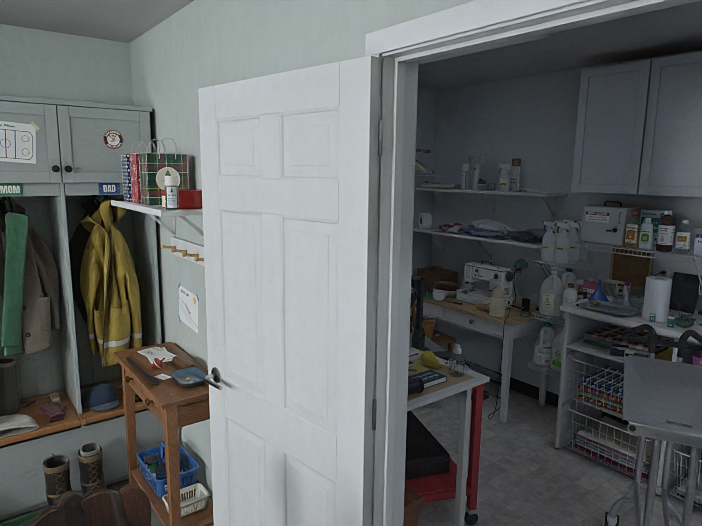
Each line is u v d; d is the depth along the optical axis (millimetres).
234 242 1838
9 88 2706
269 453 1829
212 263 1954
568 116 3653
